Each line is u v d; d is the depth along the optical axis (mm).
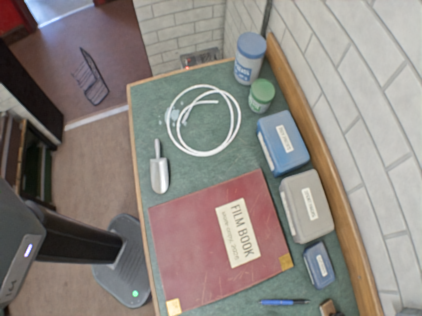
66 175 1519
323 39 459
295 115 645
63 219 636
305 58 551
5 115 1035
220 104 674
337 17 395
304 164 604
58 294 1207
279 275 498
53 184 1490
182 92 684
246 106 672
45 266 1267
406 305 317
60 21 2225
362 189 432
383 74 320
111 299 1224
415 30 236
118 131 1659
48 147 1592
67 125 1679
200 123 648
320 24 454
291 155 554
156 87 697
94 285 1249
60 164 1551
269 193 574
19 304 1148
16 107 1145
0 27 1903
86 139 1632
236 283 469
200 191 547
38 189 1305
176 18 1097
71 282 1244
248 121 653
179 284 467
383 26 292
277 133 577
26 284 1207
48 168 1483
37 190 1295
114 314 1190
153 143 624
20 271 308
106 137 1640
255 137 634
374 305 396
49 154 1532
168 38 1188
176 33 1177
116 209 1439
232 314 466
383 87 327
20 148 1139
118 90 1806
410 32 246
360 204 445
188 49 1300
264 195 544
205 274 476
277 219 522
